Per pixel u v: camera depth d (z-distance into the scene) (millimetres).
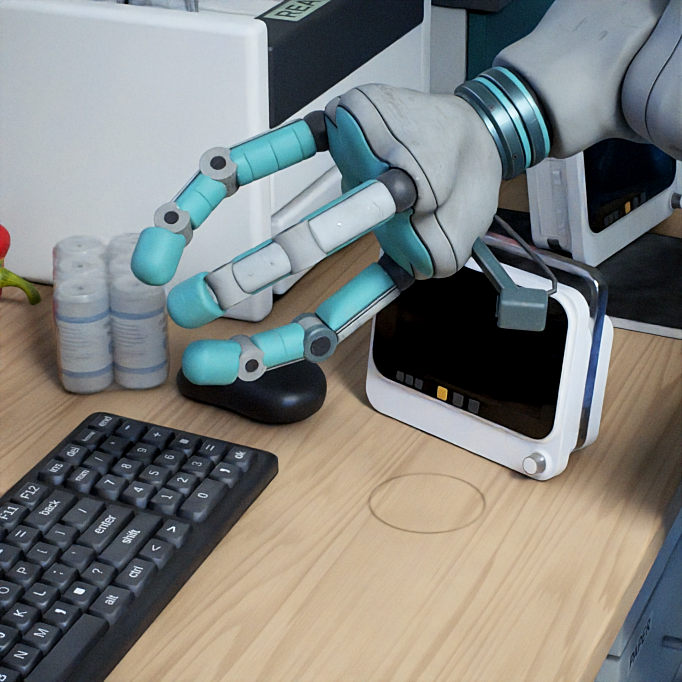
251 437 1222
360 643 1010
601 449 1206
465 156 982
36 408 1259
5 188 1417
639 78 983
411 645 1008
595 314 1142
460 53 1690
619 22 1001
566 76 998
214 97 1310
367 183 951
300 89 1362
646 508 1138
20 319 1389
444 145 964
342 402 1266
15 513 1087
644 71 981
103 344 1263
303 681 978
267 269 933
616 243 1474
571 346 1127
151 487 1120
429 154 956
